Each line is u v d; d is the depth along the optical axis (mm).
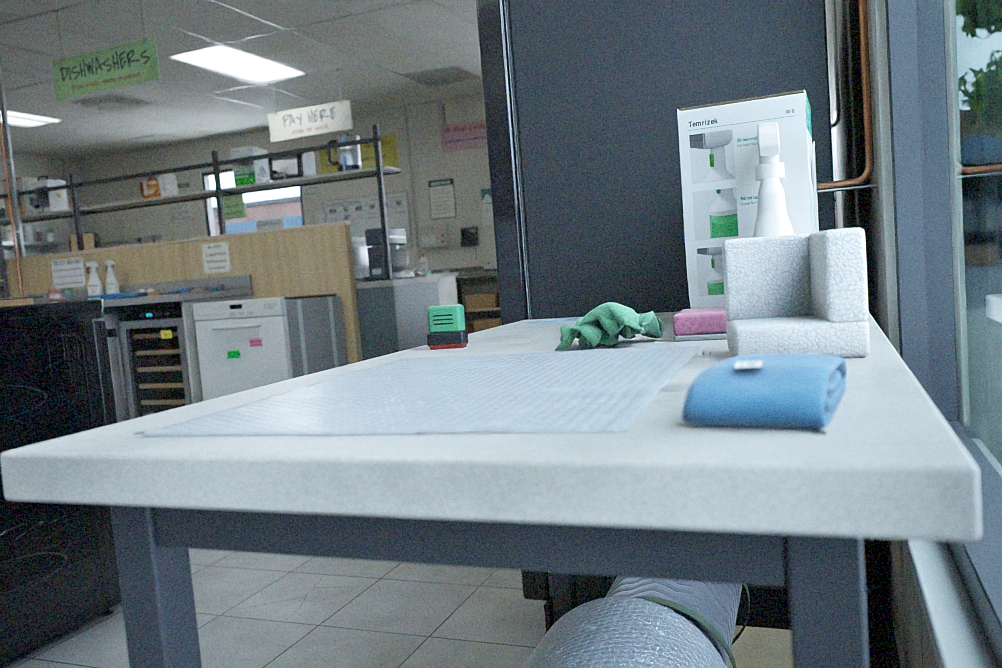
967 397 1399
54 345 2213
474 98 8983
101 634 2235
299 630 2159
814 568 457
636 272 1805
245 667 1972
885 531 395
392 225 9496
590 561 510
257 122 9558
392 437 553
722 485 421
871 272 1869
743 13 1671
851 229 745
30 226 10226
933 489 385
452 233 9244
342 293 4933
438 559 550
